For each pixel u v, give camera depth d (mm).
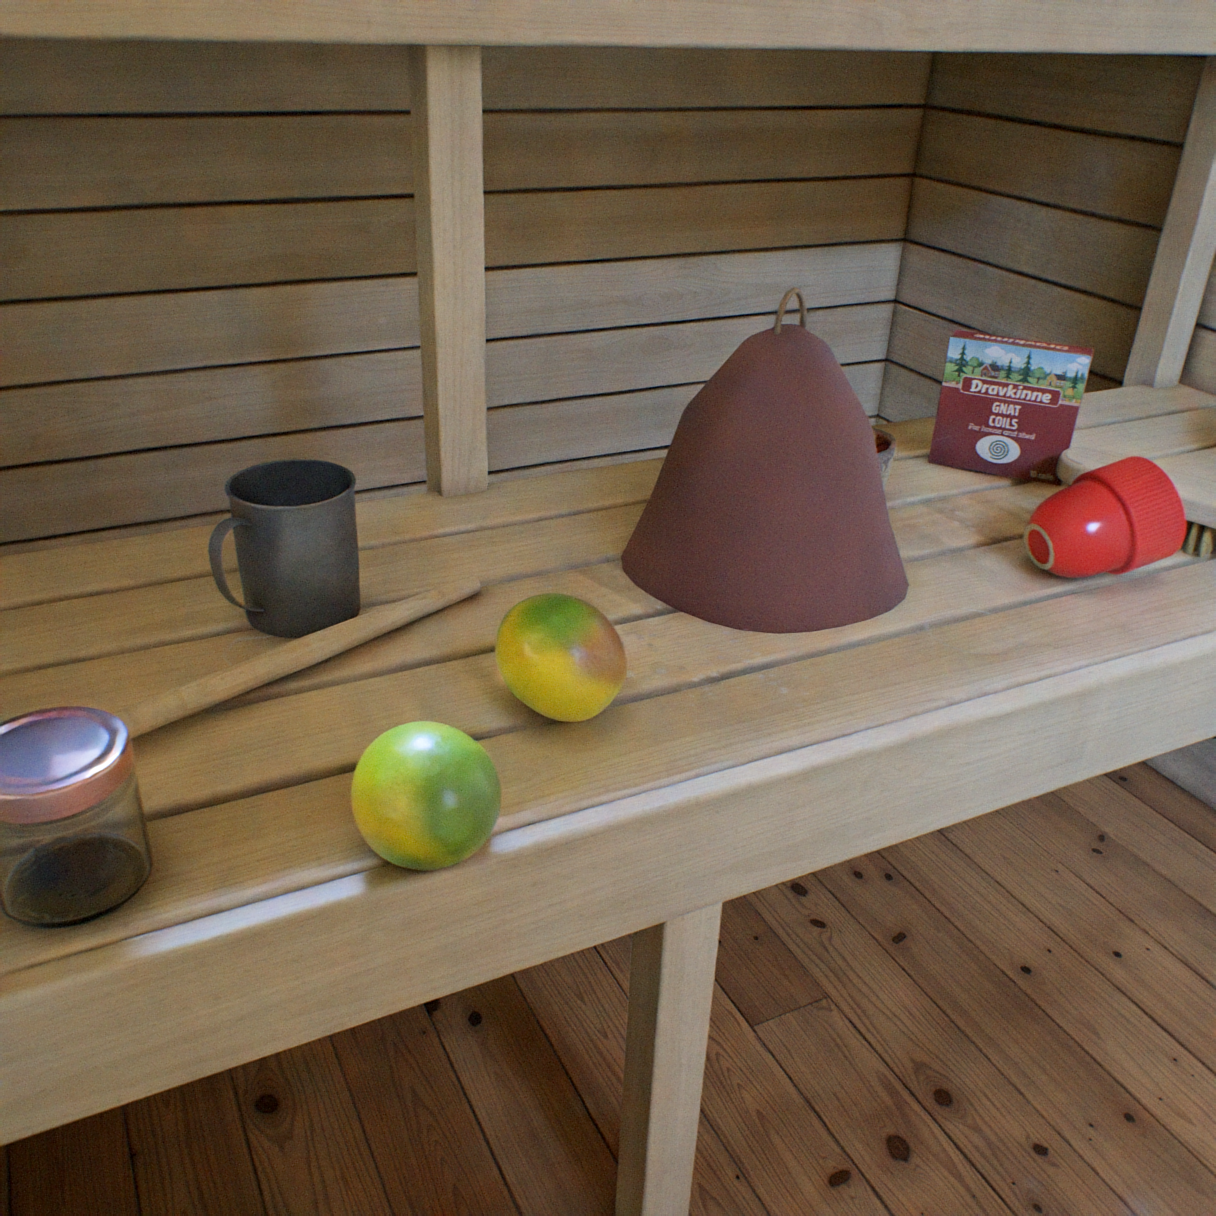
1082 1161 1022
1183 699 837
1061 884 1340
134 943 540
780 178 1641
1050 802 1476
